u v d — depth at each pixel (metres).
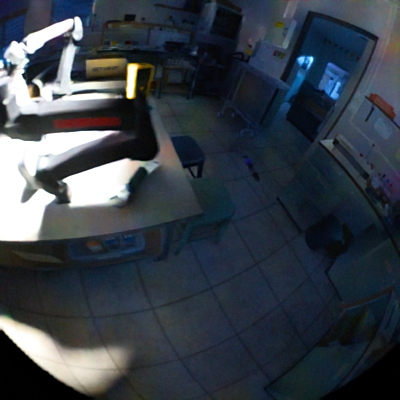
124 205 0.372
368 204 0.735
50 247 0.443
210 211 0.790
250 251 1.113
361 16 0.694
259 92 2.340
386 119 0.871
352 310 0.560
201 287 0.842
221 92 2.971
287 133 2.929
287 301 0.823
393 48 0.545
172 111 2.298
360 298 0.571
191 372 0.347
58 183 0.263
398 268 0.364
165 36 2.281
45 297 0.383
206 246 1.071
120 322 0.520
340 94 3.607
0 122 0.112
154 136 0.294
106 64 0.780
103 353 0.293
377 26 0.588
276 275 0.988
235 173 1.711
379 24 0.552
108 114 0.237
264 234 1.254
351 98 1.179
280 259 1.100
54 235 0.250
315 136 2.904
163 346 0.476
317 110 3.161
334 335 0.437
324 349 0.322
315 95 2.738
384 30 0.536
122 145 0.294
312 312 0.732
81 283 0.601
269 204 1.517
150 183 0.459
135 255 0.716
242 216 1.341
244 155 1.988
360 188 0.782
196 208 0.443
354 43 2.178
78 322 0.391
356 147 1.222
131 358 0.341
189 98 2.793
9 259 0.294
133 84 0.632
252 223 1.311
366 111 1.060
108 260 0.641
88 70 0.740
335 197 0.972
